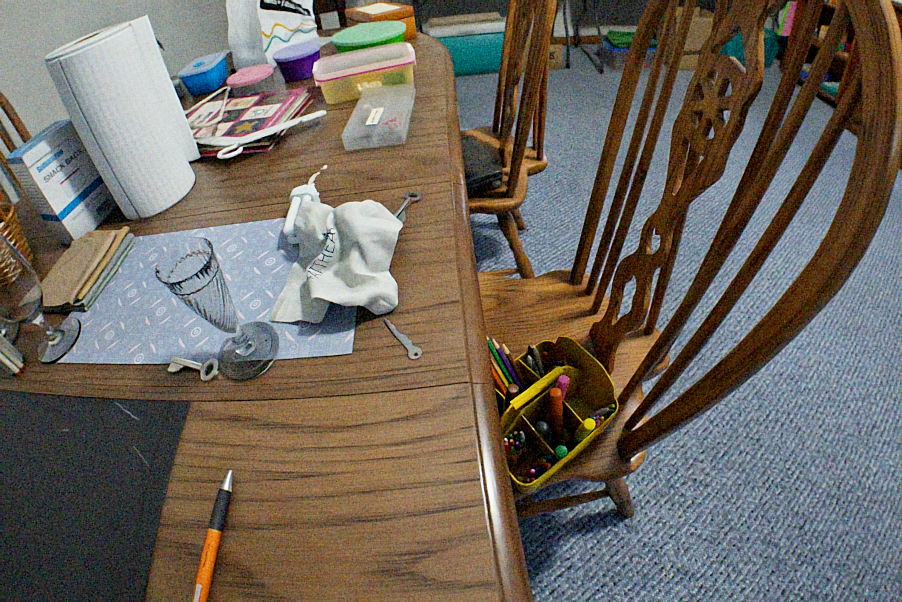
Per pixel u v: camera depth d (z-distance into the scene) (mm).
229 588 183
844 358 1081
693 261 1461
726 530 748
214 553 196
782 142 321
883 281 1314
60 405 260
